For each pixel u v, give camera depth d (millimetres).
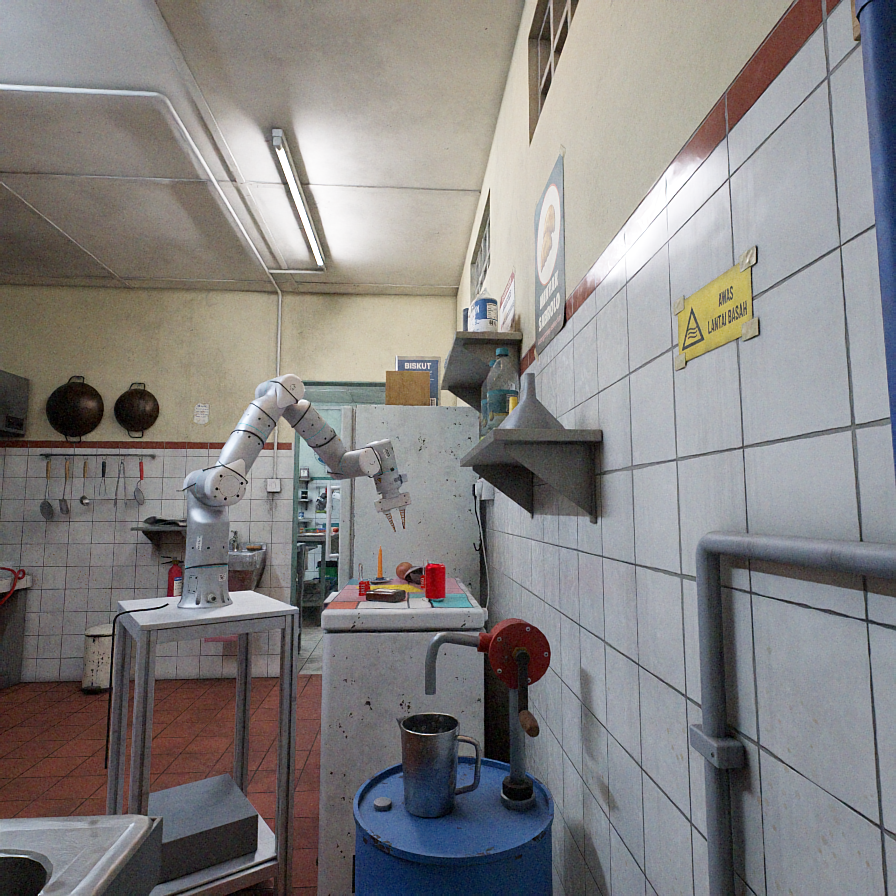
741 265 605
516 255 1887
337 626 1666
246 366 4077
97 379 3995
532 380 1160
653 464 823
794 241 525
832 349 477
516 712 1109
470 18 1835
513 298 1928
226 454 1770
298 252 3510
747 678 593
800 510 515
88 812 2153
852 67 458
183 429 4002
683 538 732
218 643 3877
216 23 1855
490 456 1337
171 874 1530
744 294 601
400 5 1788
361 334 4158
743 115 607
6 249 3472
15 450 3910
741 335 606
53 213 3048
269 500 3995
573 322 1228
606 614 1012
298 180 2715
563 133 1320
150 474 3956
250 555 3599
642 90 872
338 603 1797
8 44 1939
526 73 1746
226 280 3926
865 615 441
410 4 1784
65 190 2828
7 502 3873
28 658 3785
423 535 2521
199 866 1571
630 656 902
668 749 769
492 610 2355
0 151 2520
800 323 516
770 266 560
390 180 2740
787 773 529
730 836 601
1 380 3663
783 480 538
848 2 463
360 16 1828
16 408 3805
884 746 422
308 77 2086
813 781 496
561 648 1303
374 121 2323
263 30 1882
